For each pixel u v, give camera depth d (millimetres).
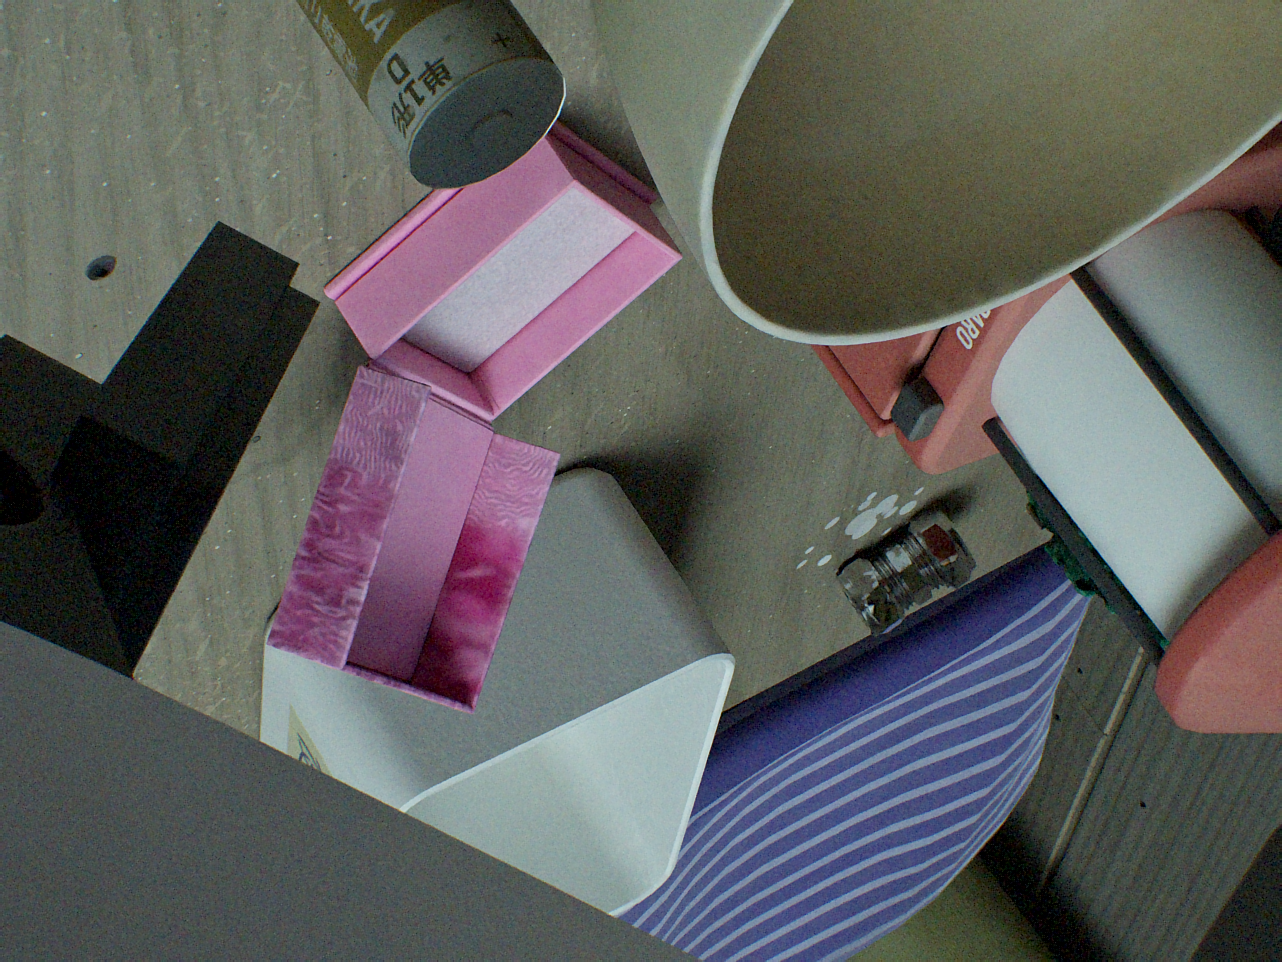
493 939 99
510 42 582
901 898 1451
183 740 102
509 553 760
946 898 1711
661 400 860
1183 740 1553
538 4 679
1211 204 788
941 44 647
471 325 754
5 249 642
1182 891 1628
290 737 843
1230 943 179
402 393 704
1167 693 764
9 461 134
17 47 593
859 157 634
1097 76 646
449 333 751
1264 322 766
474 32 581
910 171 637
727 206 599
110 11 601
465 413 755
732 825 1239
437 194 712
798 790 1266
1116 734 1631
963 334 790
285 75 648
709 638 836
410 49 582
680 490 912
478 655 757
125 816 93
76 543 129
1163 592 766
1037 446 790
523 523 761
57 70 606
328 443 778
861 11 645
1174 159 639
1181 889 1628
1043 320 780
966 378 795
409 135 583
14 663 101
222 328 155
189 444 139
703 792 1172
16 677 100
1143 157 640
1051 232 636
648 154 550
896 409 810
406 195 710
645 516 913
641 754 927
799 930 1415
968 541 1070
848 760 1271
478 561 763
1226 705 758
